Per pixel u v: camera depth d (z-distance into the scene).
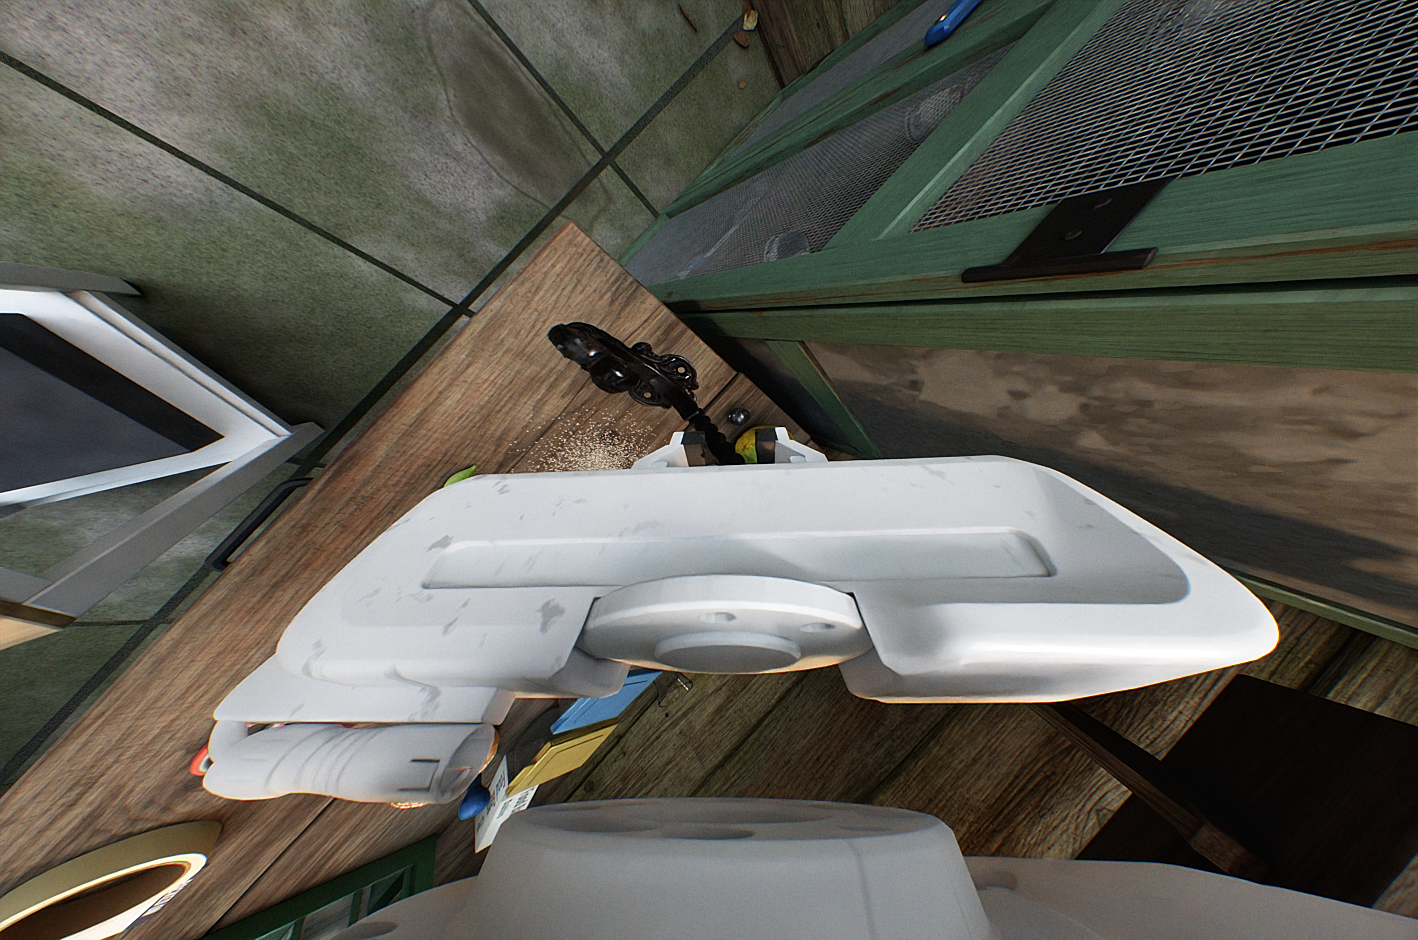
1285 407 0.144
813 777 0.454
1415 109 0.106
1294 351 0.116
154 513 0.384
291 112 0.548
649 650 0.070
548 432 0.268
